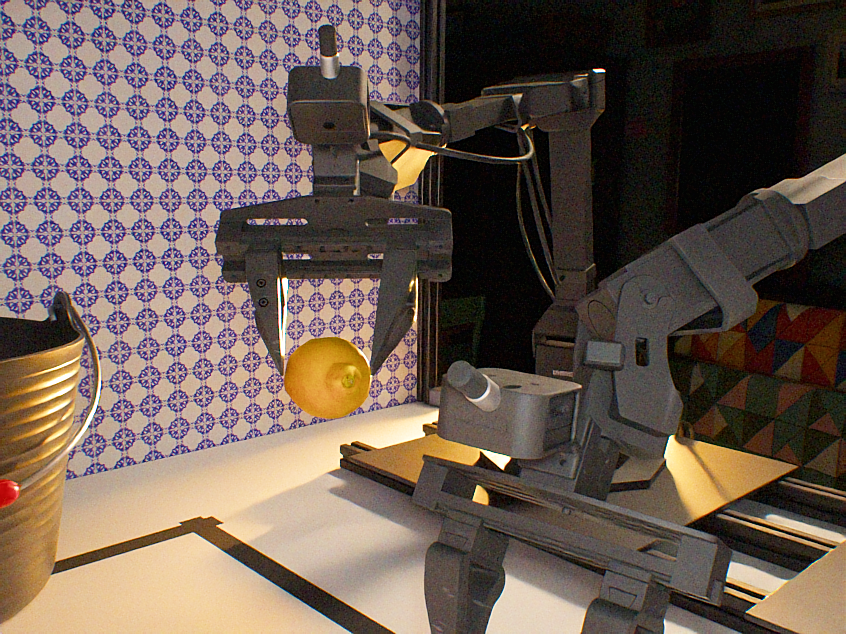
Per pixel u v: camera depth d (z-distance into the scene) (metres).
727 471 0.954
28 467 0.655
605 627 0.344
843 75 3.740
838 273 3.865
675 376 2.374
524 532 0.388
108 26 0.977
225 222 0.531
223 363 1.138
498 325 4.699
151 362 1.065
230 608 0.705
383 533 0.861
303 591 0.735
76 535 0.848
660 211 4.498
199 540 0.839
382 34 1.255
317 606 0.709
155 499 0.948
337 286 1.255
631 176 4.605
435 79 1.300
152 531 0.860
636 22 4.486
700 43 4.236
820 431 2.000
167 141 1.044
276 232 0.524
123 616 0.690
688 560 0.346
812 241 0.437
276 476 1.028
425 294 1.355
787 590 0.670
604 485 0.396
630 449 0.408
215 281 1.114
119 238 1.017
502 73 4.480
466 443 0.320
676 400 0.391
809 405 2.021
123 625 0.676
